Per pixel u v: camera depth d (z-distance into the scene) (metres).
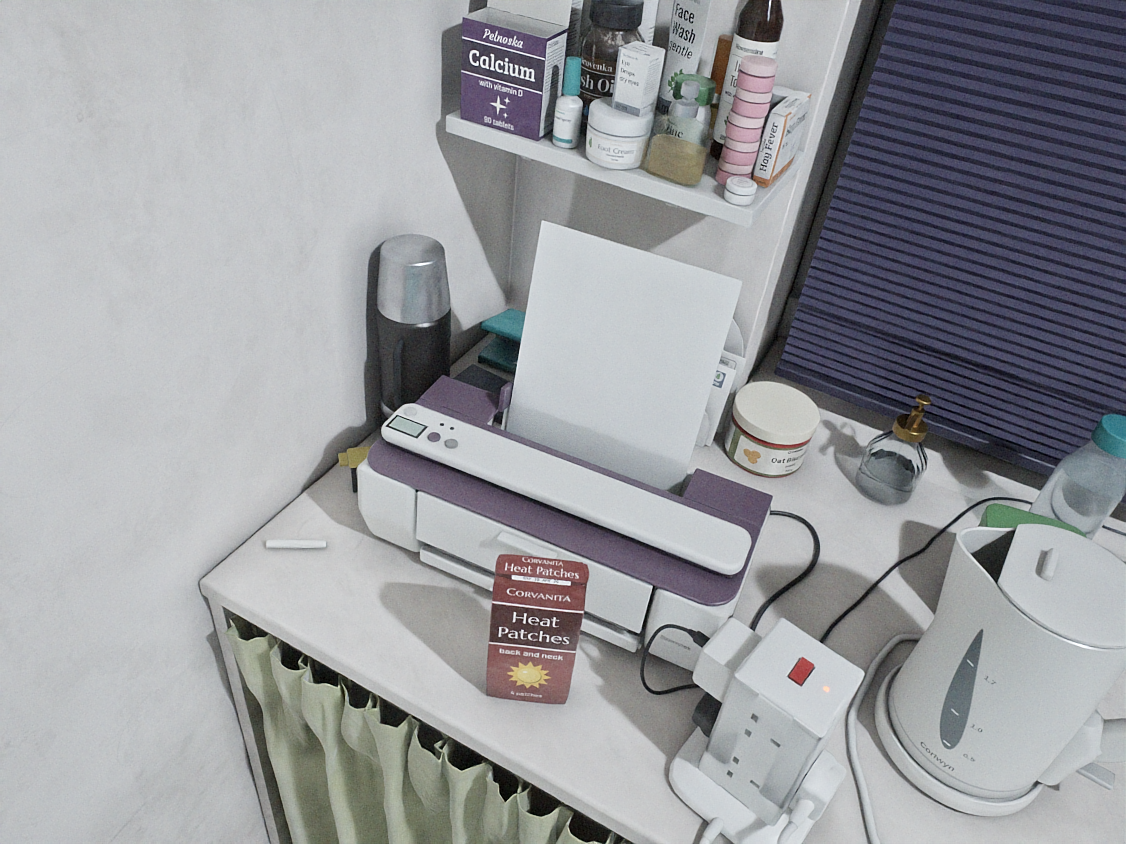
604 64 0.872
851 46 0.985
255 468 0.900
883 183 0.988
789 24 0.913
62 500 0.691
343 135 0.828
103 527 0.741
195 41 0.641
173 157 0.662
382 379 1.008
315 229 0.843
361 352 0.998
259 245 0.781
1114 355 0.973
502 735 0.780
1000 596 0.665
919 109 0.933
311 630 0.846
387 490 0.859
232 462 0.863
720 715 0.696
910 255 1.020
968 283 1.004
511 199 1.193
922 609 0.948
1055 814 0.779
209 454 0.827
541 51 0.849
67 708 0.786
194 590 0.886
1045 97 0.873
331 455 1.024
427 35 0.887
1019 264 0.968
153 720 0.908
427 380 0.992
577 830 1.011
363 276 0.945
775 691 0.652
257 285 0.799
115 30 0.582
